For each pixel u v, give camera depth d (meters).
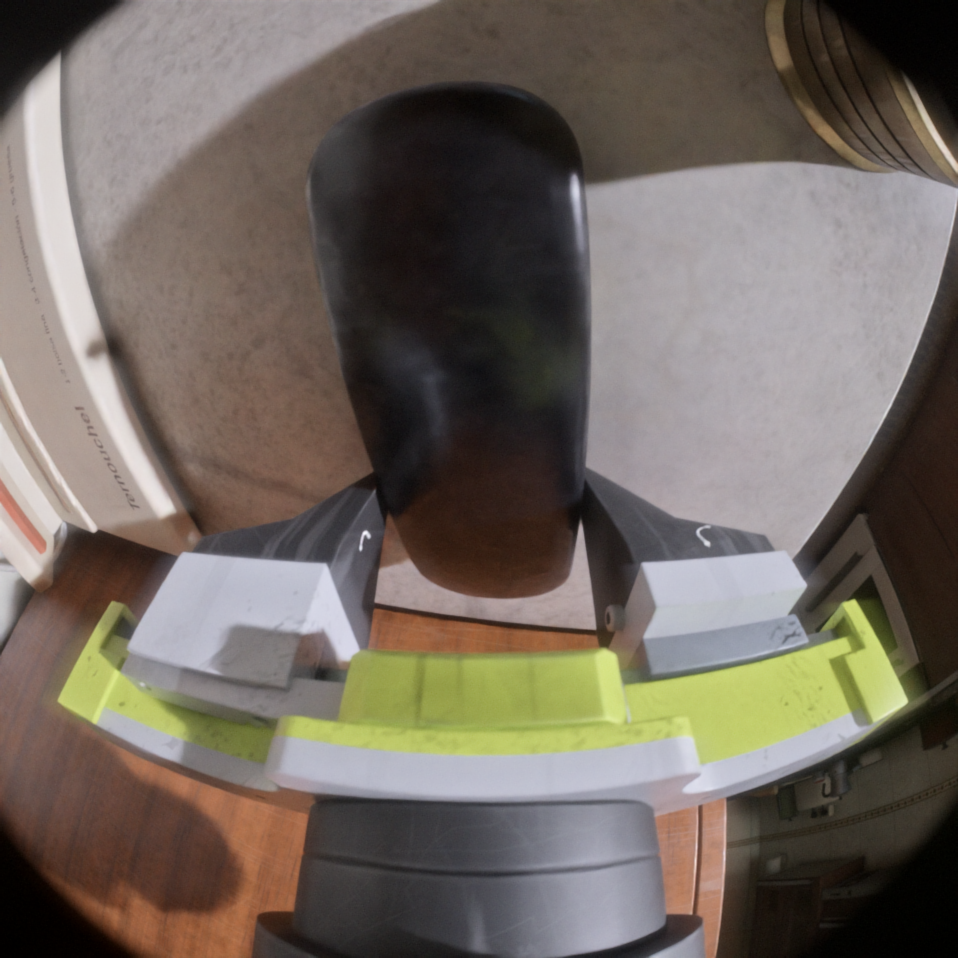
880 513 1.020
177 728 0.054
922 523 0.789
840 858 0.794
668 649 0.069
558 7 0.051
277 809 0.154
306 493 0.176
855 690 0.052
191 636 0.061
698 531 0.086
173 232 0.099
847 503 1.195
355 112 0.056
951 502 0.659
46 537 0.186
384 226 0.067
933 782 0.531
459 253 0.068
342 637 0.084
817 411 0.110
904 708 0.651
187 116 0.072
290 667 0.058
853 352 0.092
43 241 0.078
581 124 0.073
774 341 0.099
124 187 0.086
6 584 0.198
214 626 0.063
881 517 1.012
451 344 0.080
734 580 0.070
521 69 0.065
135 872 0.097
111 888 0.080
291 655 0.060
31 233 0.073
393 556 0.197
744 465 0.131
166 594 0.068
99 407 0.130
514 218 0.064
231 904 0.104
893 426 0.927
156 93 0.063
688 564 0.074
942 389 0.727
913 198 0.051
